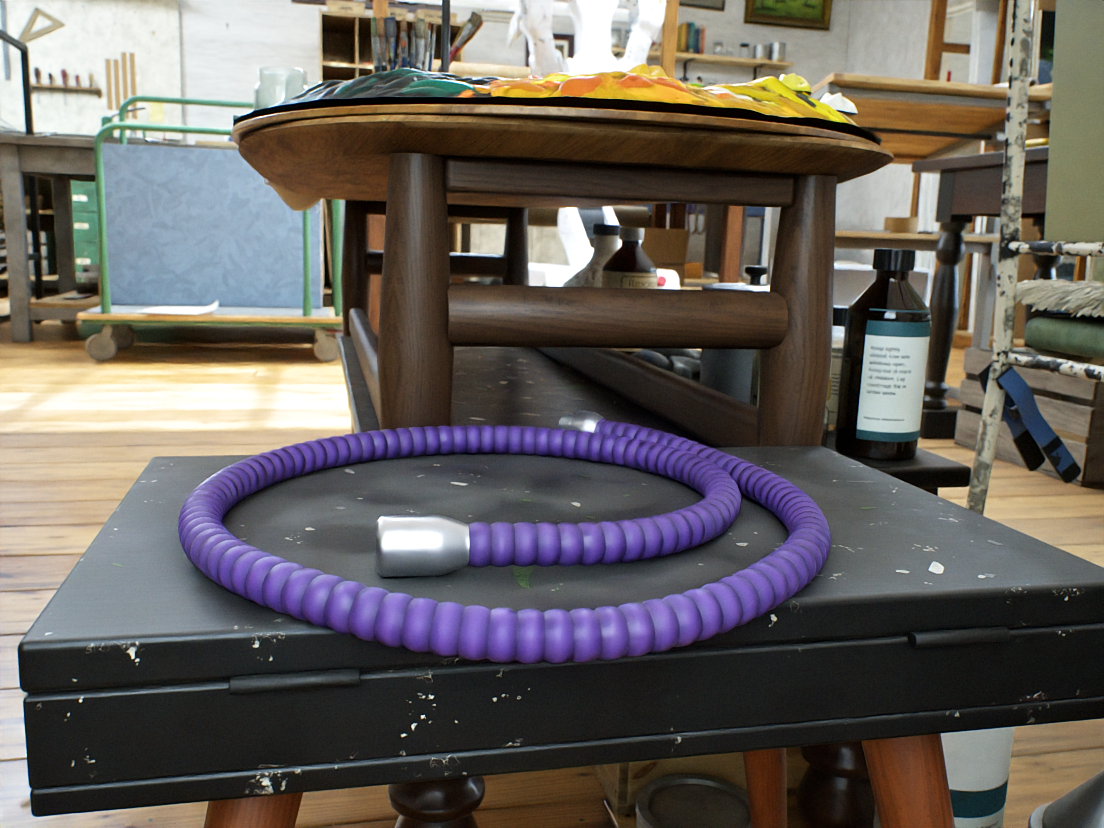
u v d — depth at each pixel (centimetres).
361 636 30.0
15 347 376.0
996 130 303.0
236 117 68.9
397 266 56.3
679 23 732.7
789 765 87.8
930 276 509.6
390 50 121.8
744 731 35.5
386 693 32.1
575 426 57.9
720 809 79.8
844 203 771.7
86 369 327.1
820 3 751.4
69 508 168.9
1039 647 37.8
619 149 54.6
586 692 33.7
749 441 69.3
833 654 35.7
